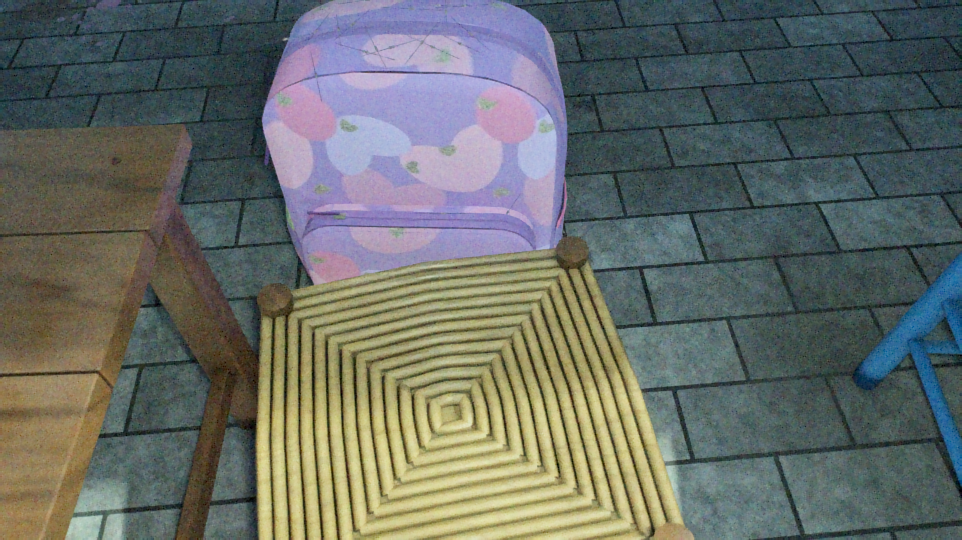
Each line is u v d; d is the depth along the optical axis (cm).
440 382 61.5
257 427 58.6
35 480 41.7
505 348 63.6
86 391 45.3
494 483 55.7
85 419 44.4
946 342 85.8
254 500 85.8
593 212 113.2
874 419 90.6
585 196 115.4
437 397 60.6
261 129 127.1
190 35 145.2
